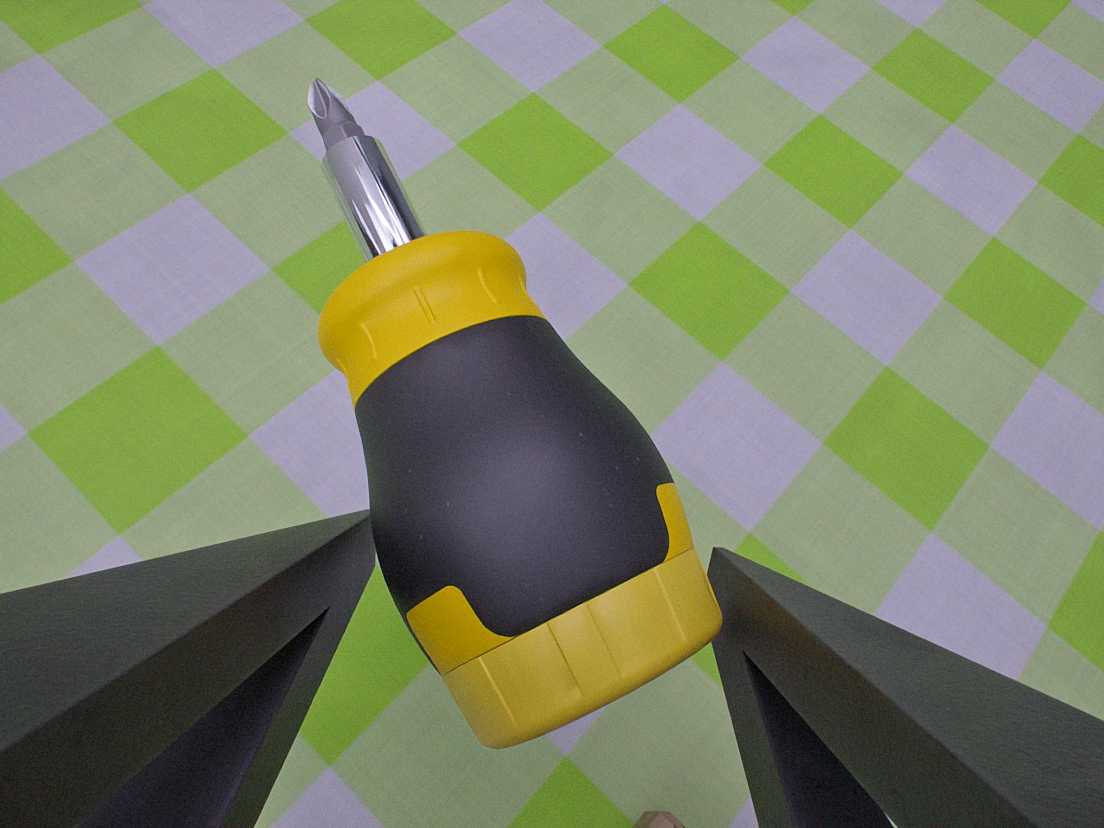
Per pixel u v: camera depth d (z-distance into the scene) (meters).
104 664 0.058
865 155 0.267
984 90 0.291
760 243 0.244
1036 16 0.316
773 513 0.204
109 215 0.216
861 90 0.282
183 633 0.066
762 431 0.214
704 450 0.209
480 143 0.246
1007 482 0.217
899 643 0.082
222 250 0.216
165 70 0.242
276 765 0.092
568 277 0.228
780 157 0.261
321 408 0.199
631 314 0.225
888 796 0.068
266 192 0.227
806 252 0.244
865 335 0.233
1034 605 0.202
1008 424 0.226
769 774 0.092
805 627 0.085
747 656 0.102
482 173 0.241
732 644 0.107
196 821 0.079
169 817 0.079
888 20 0.302
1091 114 0.293
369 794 0.163
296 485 0.190
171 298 0.207
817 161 0.263
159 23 0.250
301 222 0.224
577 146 0.251
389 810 0.162
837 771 0.091
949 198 0.264
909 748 0.065
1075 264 0.258
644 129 0.258
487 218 0.233
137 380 0.196
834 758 0.092
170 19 0.251
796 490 0.207
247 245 0.218
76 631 0.063
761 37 0.287
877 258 0.247
